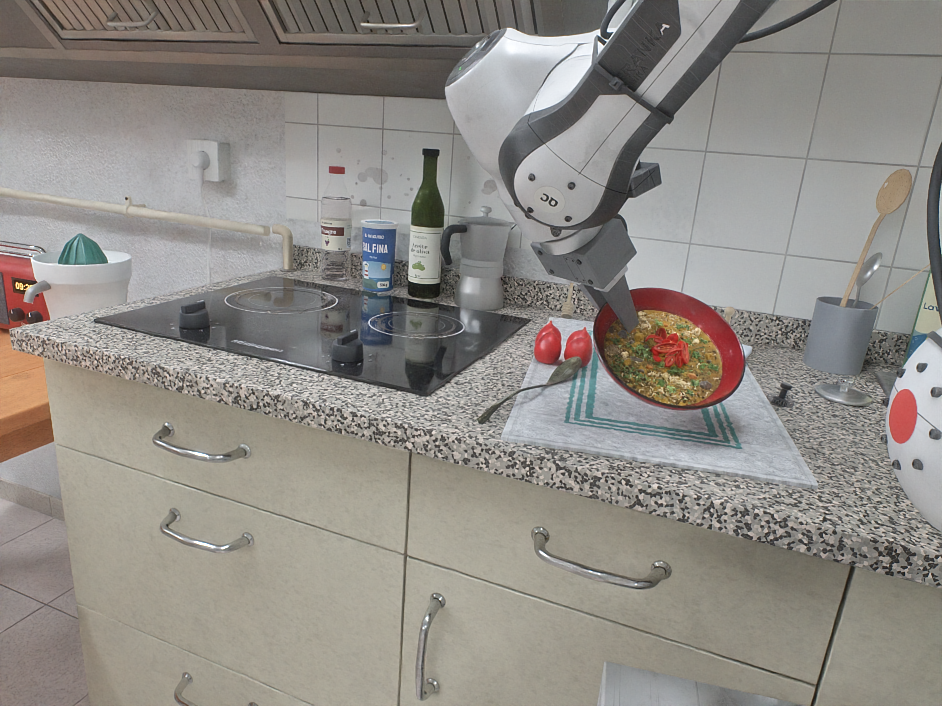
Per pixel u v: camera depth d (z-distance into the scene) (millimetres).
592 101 426
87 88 1546
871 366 1026
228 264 1521
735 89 1036
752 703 553
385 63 1030
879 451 717
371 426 713
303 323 1011
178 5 1081
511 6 885
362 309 1117
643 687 561
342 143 1323
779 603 632
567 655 741
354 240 1377
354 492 798
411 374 828
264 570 894
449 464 735
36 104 1621
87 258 1185
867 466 679
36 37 1262
